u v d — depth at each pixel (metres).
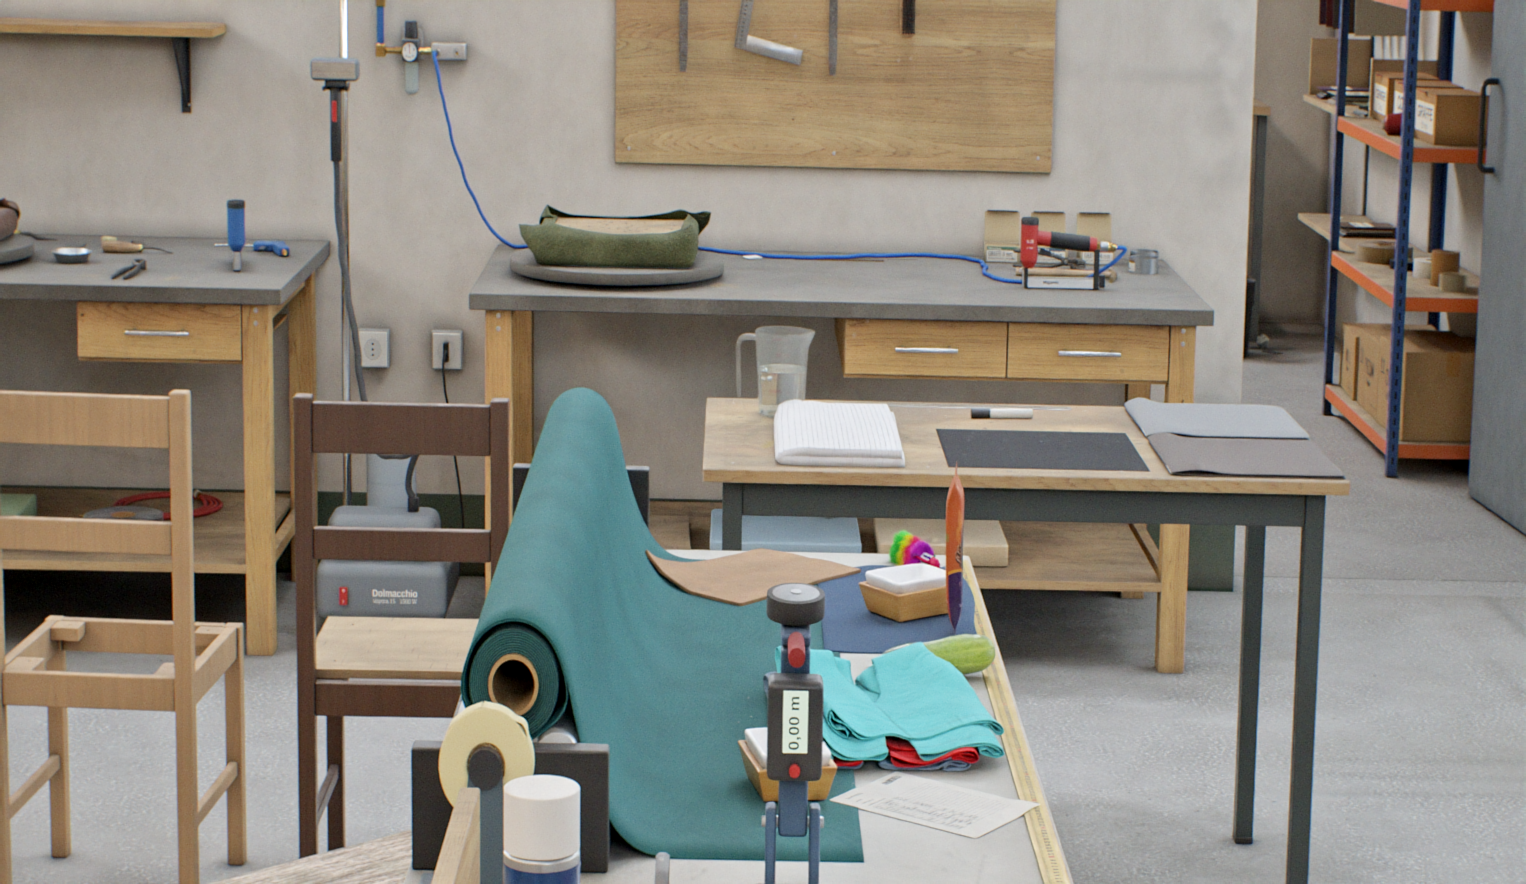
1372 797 6.961
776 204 8.640
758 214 8.644
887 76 8.569
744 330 8.699
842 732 3.663
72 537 5.786
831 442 5.875
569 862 2.453
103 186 8.587
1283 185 13.874
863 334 7.793
